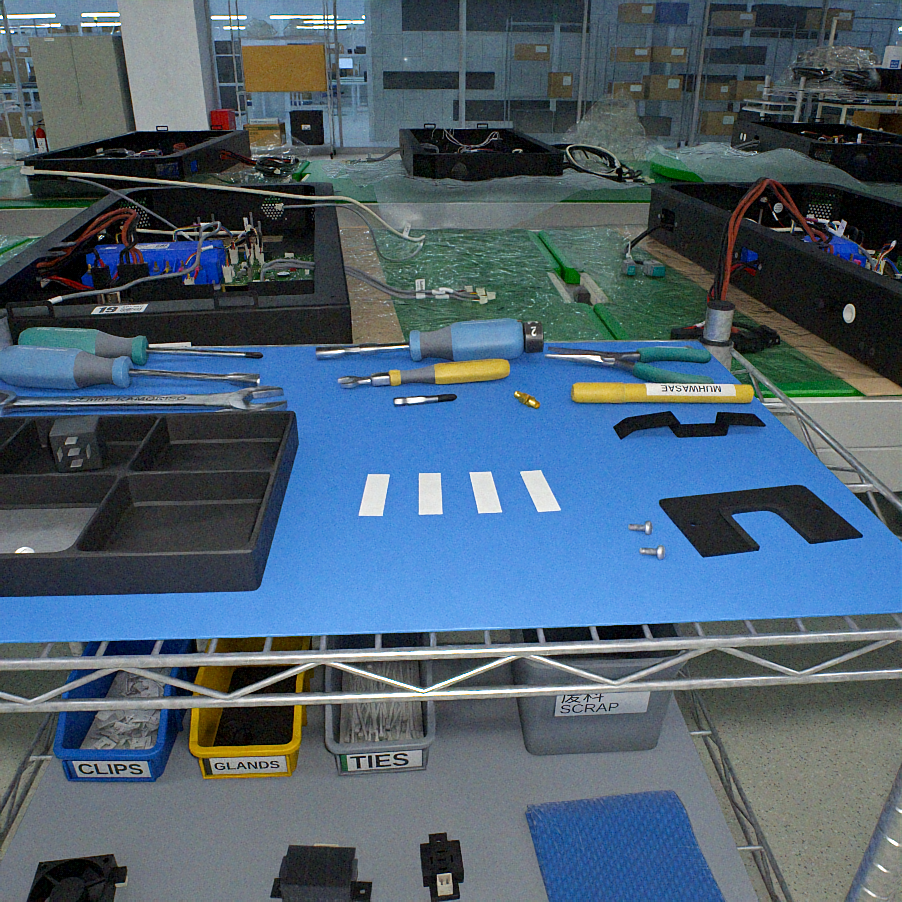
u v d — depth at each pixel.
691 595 0.387
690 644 0.360
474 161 2.202
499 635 1.710
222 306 0.817
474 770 0.739
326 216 1.298
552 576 0.401
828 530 0.437
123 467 0.496
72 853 0.653
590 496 0.474
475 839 0.672
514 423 0.568
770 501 0.466
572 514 0.456
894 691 1.553
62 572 0.376
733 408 0.595
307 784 0.723
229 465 0.499
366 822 0.687
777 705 1.522
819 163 2.130
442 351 0.668
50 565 0.373
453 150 2.866
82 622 0.365
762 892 1.172
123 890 0.625
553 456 0.522
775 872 0.646
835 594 0.388
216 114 9.505
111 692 0.806
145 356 0.666
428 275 1.355
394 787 0.721
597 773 0.736
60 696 0.824
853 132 2.949
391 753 0.720
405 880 0.637
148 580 0.381
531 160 2.218
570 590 0.391
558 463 0.513
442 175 2.210
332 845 0.646
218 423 0.524
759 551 0.422
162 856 0.653
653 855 0.652
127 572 0.378
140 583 0.381
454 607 0.378
